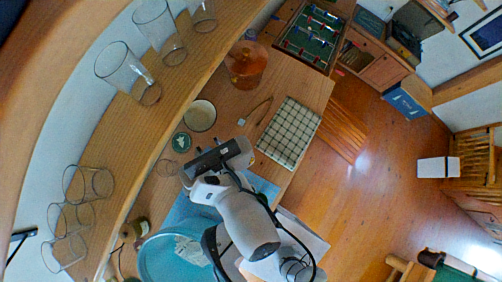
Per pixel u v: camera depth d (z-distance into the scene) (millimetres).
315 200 1601
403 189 1617
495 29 506
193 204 717
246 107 817
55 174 259
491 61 660
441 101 1409
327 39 1092
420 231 1485
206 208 715
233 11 412
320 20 1133
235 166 403
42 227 233
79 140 309
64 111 242
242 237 266
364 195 1609
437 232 1462
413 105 1538
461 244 1373
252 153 414
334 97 1834
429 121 1821
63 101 231
